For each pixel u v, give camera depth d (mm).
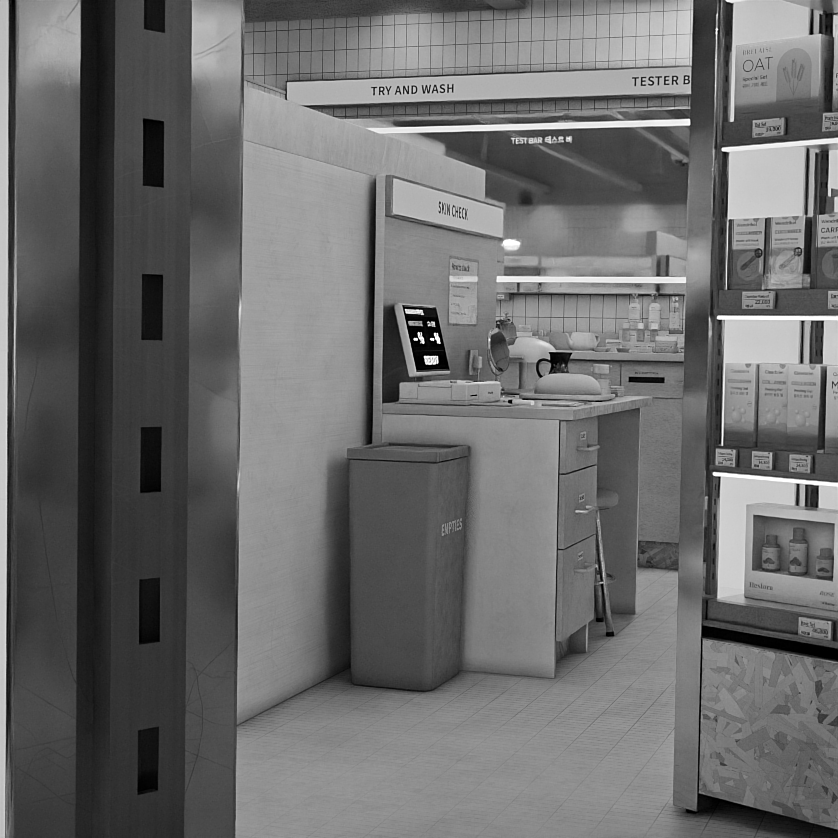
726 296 3154
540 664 4507
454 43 7428
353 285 4529
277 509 4084
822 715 3006
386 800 3295
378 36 7549
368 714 4035
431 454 4246
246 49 7775
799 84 3041
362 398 4625
